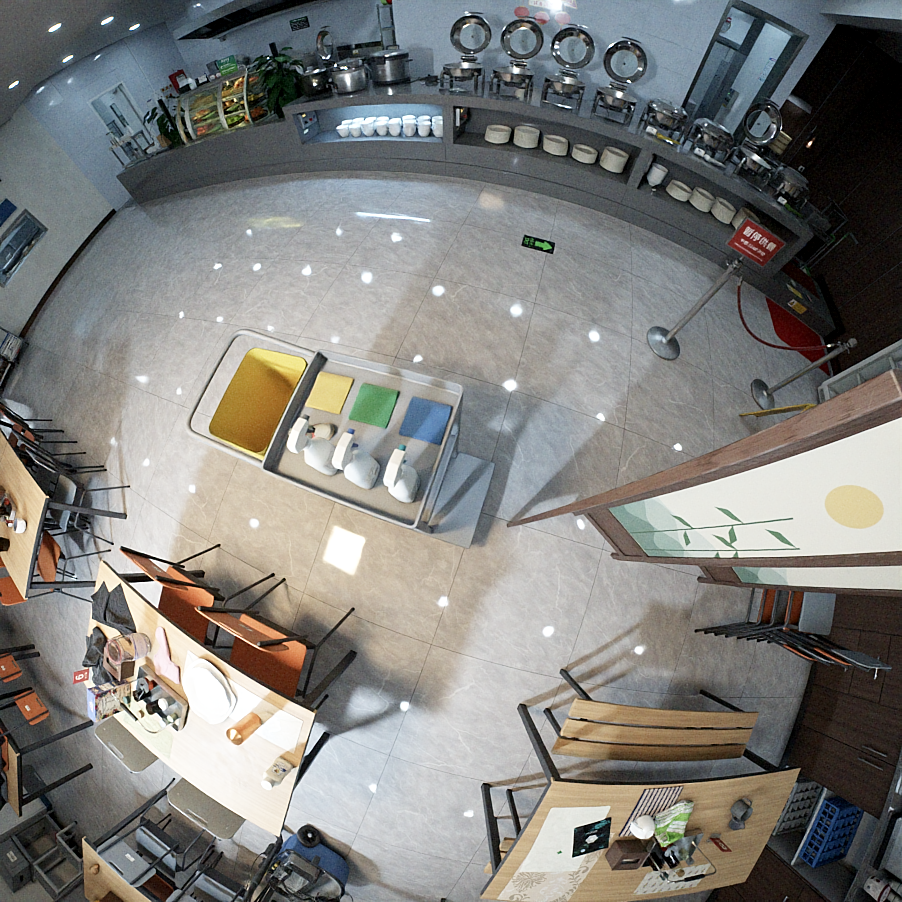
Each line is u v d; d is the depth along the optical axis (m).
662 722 1.000
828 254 1.819
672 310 2.094
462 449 1.827
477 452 1.820
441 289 2.147
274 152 2.515
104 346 2.263
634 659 1.471
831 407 0.142
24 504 1.042
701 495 0.757
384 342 2.034
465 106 1.805
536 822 0.684
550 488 1.754
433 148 2.312
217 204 2.798
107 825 0.953
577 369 1.948
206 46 2.261
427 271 2.202
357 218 2.443
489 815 1.034
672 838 0.549
